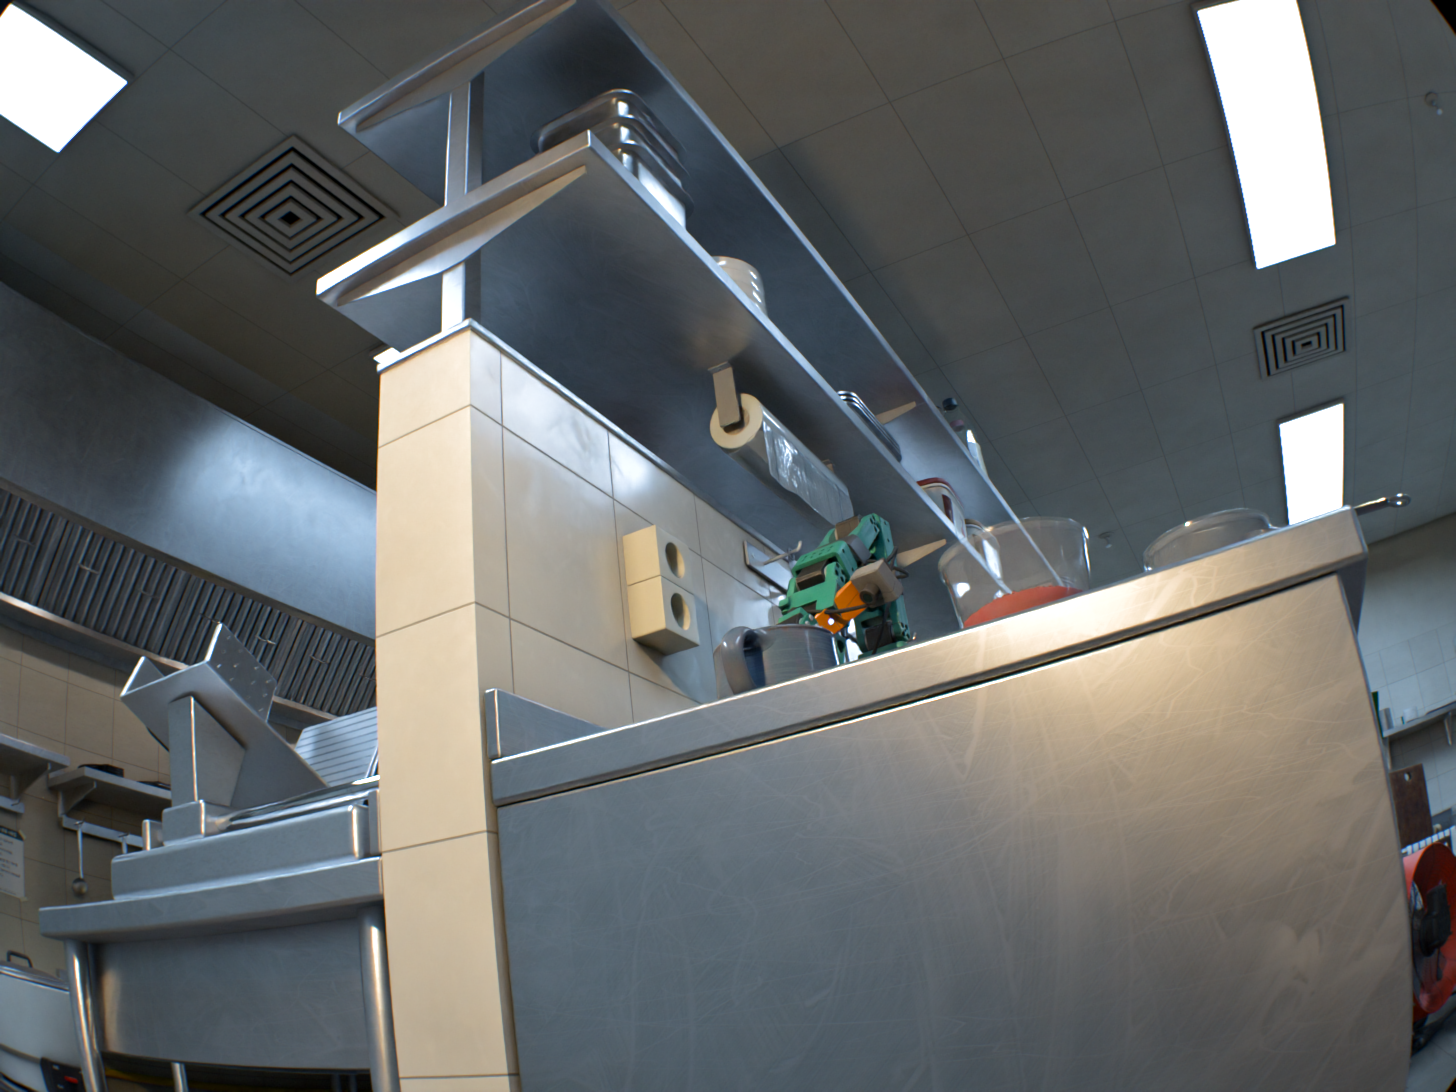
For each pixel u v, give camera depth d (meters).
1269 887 0.634
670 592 1.253
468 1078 0.851
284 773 1.472
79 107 2.123
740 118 2.633
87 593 3.198
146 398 2.792
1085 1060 0.653
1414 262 3.336
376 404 3.521
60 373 2.515
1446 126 2.632
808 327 2.026
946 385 3.843
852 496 1.968
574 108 1.385
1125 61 2.525
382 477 1.112
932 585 2.377
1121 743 0.712
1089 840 0.702
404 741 0.990
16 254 2.533
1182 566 0.725
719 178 1.653
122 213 2.531
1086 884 0.693
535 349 1.478
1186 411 4.180
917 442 2.450
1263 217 3.076
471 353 1.110
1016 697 0.757
